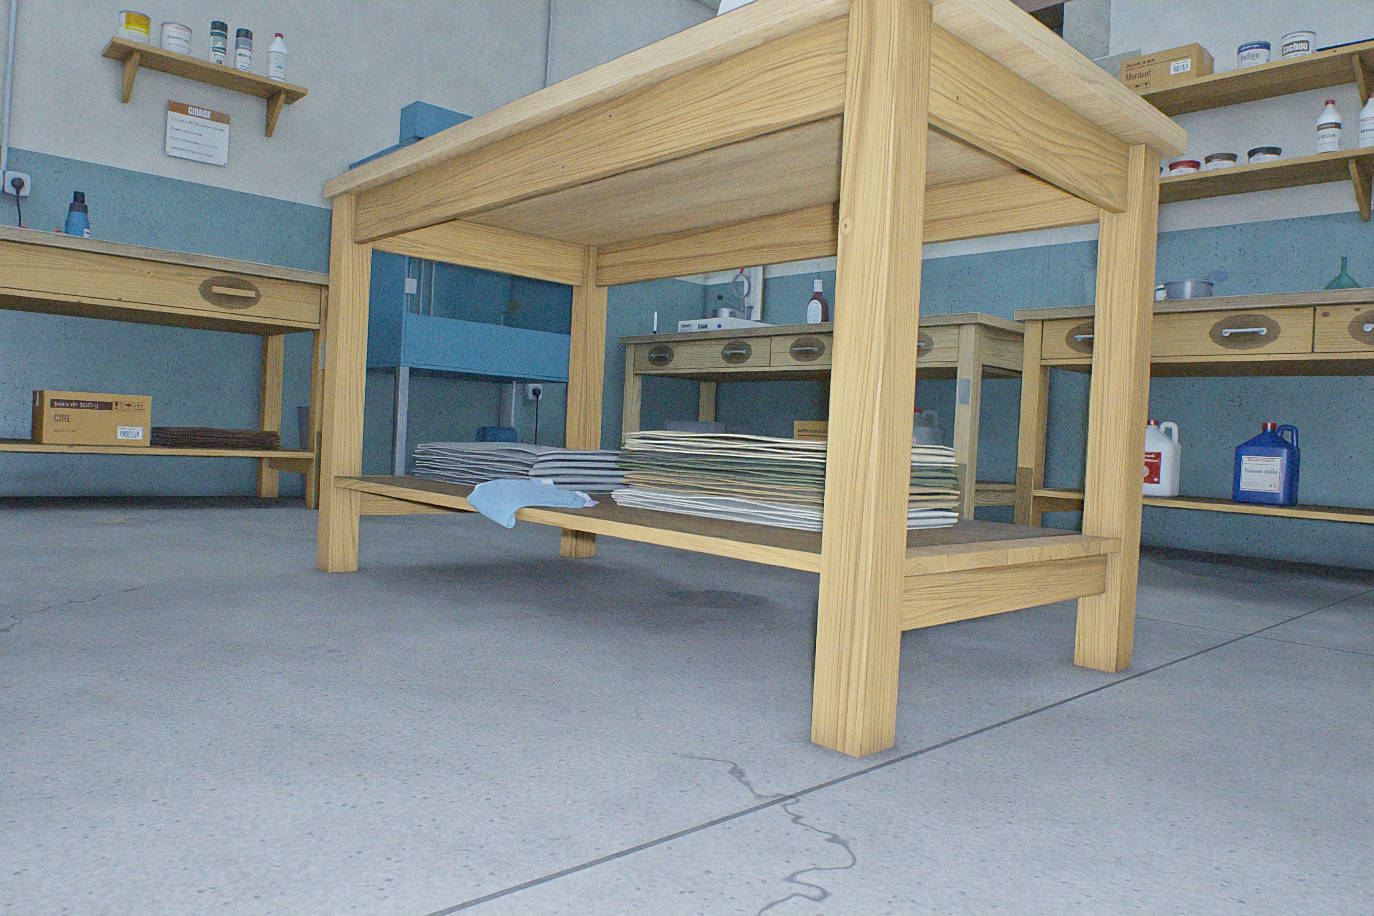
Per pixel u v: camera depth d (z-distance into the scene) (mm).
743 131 1225
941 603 1183
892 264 1035
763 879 736
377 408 4422
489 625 1644
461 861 740
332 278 2137
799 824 848
